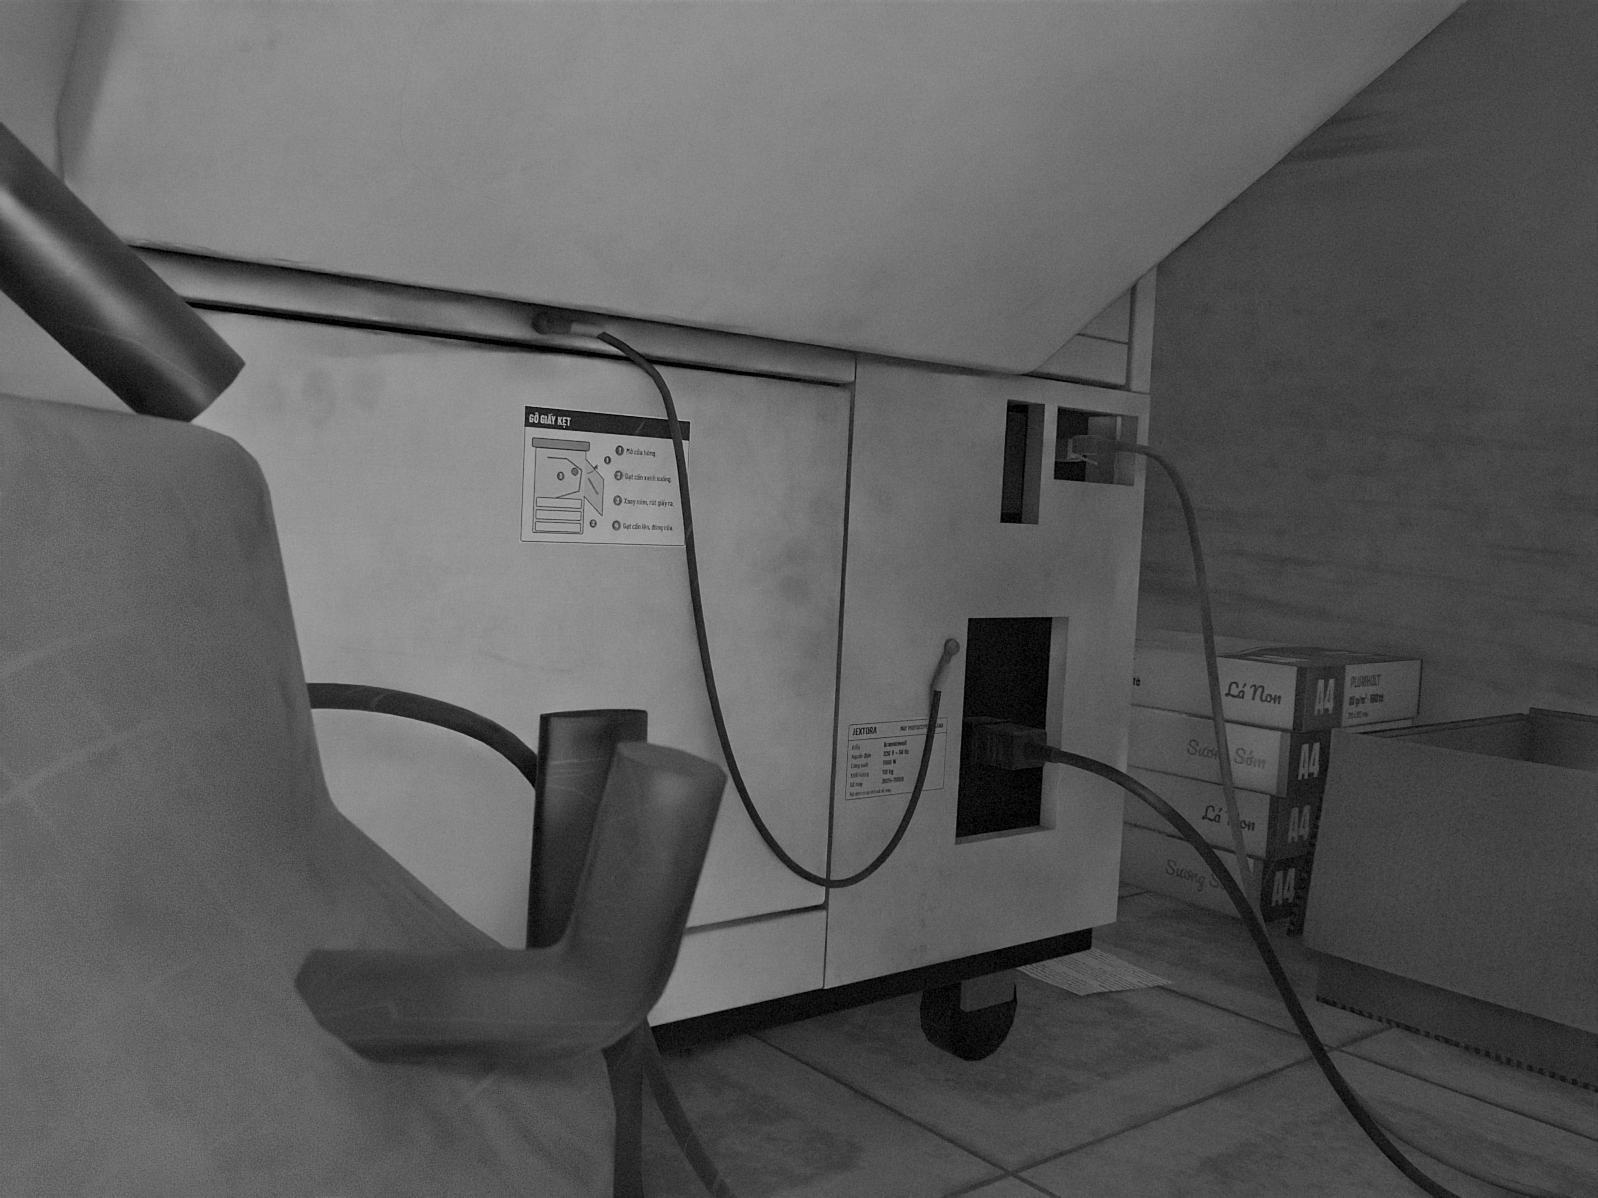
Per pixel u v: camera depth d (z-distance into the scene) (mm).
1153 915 1155
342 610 510
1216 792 1178
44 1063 153
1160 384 1528
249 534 216
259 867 200
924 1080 791
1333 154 1364
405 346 517
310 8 335
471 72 369
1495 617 1241
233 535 208
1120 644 800
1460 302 1266
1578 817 813
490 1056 188
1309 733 1141
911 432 684
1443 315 1278
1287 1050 862
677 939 189
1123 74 450
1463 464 1264
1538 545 1212
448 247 430
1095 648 786
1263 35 452
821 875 668
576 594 571
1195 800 1195
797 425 637
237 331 479
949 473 703
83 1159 149
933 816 715
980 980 807
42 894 162
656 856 182
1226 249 1461
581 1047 186
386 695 350
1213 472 1475
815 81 411
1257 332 1433
